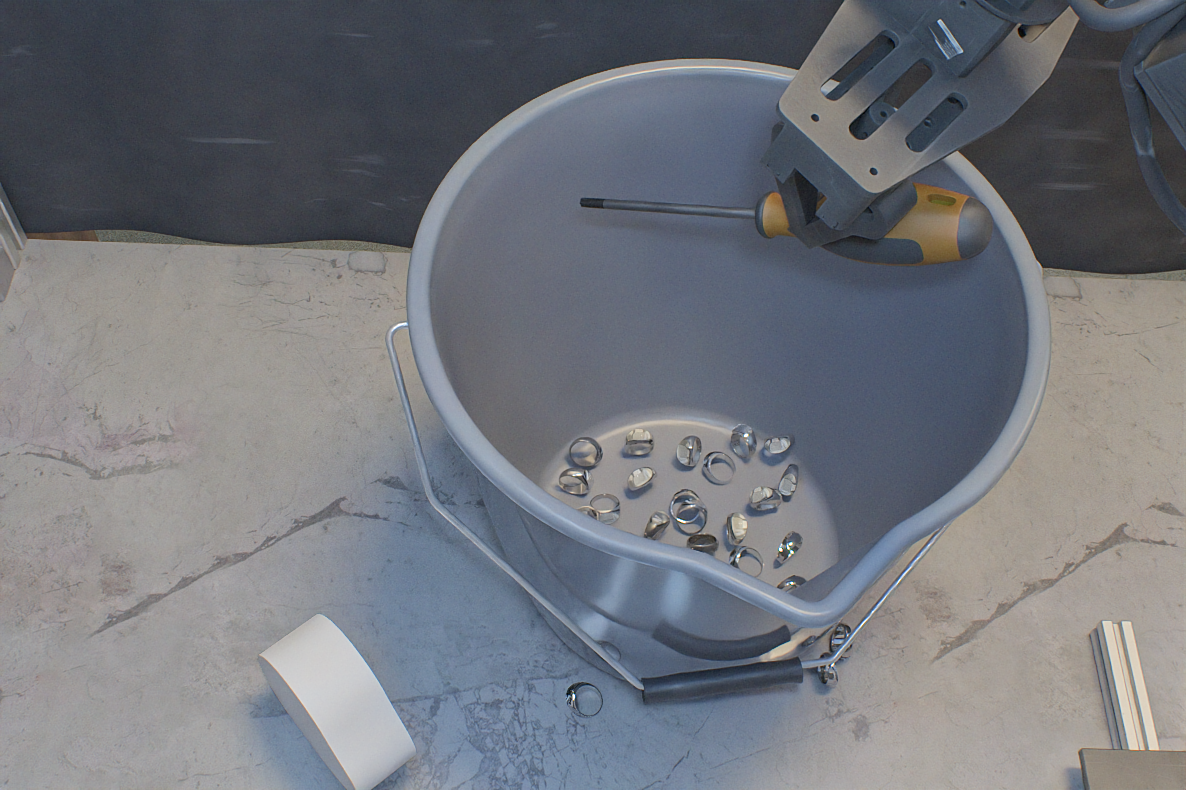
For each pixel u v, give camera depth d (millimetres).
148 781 772
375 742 724
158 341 946
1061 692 822
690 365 889
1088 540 882
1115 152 909
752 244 809
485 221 706
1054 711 815
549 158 725
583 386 875
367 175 944
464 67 851
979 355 689
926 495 726
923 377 757
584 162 744
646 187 777
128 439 900
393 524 871
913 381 768
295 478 887
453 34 829
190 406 916
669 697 703
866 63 447
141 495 876
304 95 883
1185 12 338
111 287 971
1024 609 852
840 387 837
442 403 595
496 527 711
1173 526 890
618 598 642
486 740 792
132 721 791
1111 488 905
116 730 788
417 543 864
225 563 851
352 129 908
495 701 806
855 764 792
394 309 969
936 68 434
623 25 828
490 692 809
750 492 887
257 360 940
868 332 796
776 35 829
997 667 829
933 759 795
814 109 414
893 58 431
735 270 827
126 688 803
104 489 878
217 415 913
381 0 815
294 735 790
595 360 866
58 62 867
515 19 822
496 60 847
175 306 964
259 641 822
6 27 842
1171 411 942
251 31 836
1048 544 879
